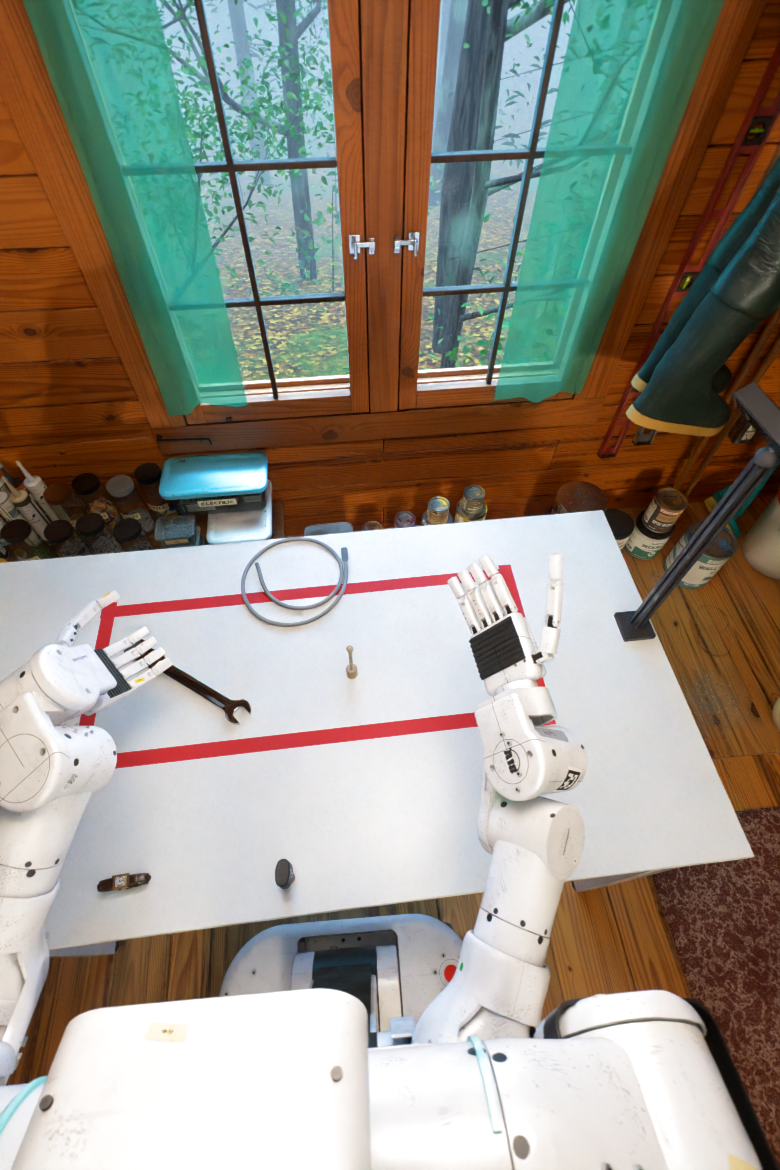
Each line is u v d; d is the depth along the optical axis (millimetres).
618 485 2124
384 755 926
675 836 858
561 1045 307
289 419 1678
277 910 803
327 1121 190
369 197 1204
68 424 1632
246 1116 191
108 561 1148
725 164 1235
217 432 1690
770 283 974
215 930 1443
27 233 1210
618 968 1399
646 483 2131
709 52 1062
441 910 1468
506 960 543
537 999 539
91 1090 199
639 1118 288
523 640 670
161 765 917
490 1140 257
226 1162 181
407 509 2111
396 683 998
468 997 541
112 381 1529
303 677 1004
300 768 914
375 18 975
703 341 1070
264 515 1792
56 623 1066
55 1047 1315
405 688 992
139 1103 195
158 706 974
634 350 1622
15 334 1393
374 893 815
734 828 864
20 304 1333
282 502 1983
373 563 1145
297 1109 192
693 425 1257
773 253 950
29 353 1438
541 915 565
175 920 796
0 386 1507
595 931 1443
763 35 1064
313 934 1119
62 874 829
